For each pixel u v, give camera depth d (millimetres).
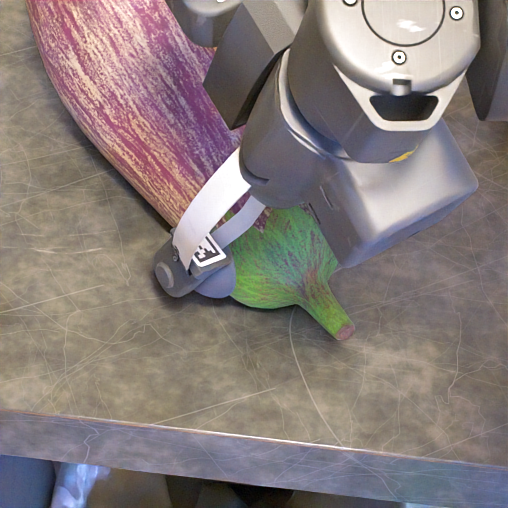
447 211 456
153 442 628
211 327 656
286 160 444
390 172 429
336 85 375
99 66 661
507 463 619
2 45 773
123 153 667
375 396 637
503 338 665
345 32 364
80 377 632
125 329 652
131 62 657
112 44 659
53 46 676
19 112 740
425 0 368
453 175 431
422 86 365
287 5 428
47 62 686
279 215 631
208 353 646
